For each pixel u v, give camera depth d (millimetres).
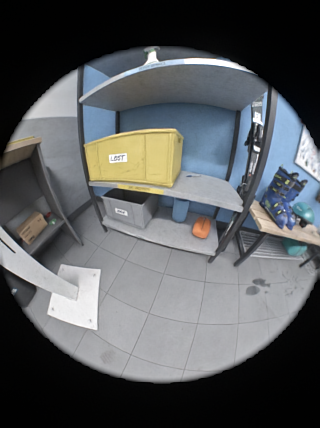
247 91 125
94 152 450
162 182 466
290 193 306
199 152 648
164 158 395
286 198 345
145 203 670
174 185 499
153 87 256
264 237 389
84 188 1085
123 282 556
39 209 521
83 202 1122
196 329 307
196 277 599
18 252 117
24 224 296
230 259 685
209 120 466
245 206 360
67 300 331
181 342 250
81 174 971
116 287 518
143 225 749
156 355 187
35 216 378
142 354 187
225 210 848
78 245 734
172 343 248
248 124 360
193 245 666
